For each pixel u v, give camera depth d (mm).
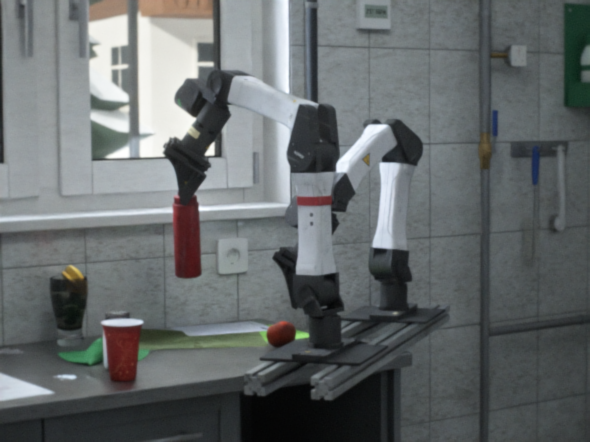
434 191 3570
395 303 2988
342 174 2824
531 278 3791
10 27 2986
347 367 2403
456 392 3656
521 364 3789
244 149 3354
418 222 3545
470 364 3679
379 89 3446
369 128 2951
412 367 3562
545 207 3807
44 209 3080
